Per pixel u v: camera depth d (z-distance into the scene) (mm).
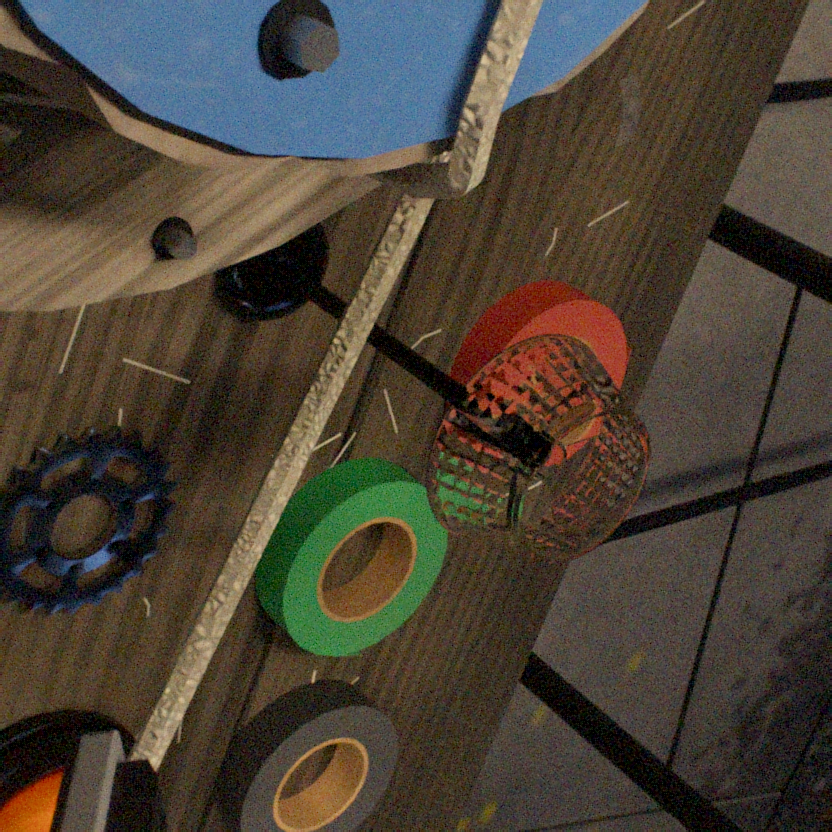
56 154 358
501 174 611
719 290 2065
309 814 693
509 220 624
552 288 645
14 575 553
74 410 543
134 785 256
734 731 2591
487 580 715
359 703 672
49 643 582
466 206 608
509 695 763
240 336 571
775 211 2061
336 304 530
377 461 635
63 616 580
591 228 653
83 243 372
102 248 376
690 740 2523
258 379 585
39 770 575
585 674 2272
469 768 770
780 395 2250
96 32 246
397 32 279
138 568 584
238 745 661
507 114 599
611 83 624
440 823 776
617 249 668
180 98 260
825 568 2532
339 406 615
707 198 687
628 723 2395
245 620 636
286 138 275
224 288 549
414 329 620
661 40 629
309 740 661
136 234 379
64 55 249
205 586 615
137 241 380
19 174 355
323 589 655
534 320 628
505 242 628
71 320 527
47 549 556
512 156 610
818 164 2069
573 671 2251
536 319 629
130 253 381
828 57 1987
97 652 598
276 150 275
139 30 250
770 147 1998
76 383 539
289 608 619
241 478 602
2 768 575
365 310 390
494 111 291
